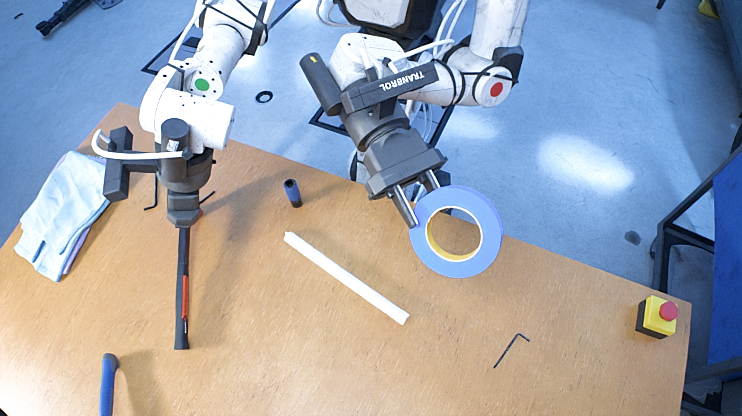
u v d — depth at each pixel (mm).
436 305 791
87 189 939
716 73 2314
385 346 753
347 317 785
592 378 698
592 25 2550
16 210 1910
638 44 2450
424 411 689
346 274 823
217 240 881
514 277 813
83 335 768
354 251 857
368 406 697
